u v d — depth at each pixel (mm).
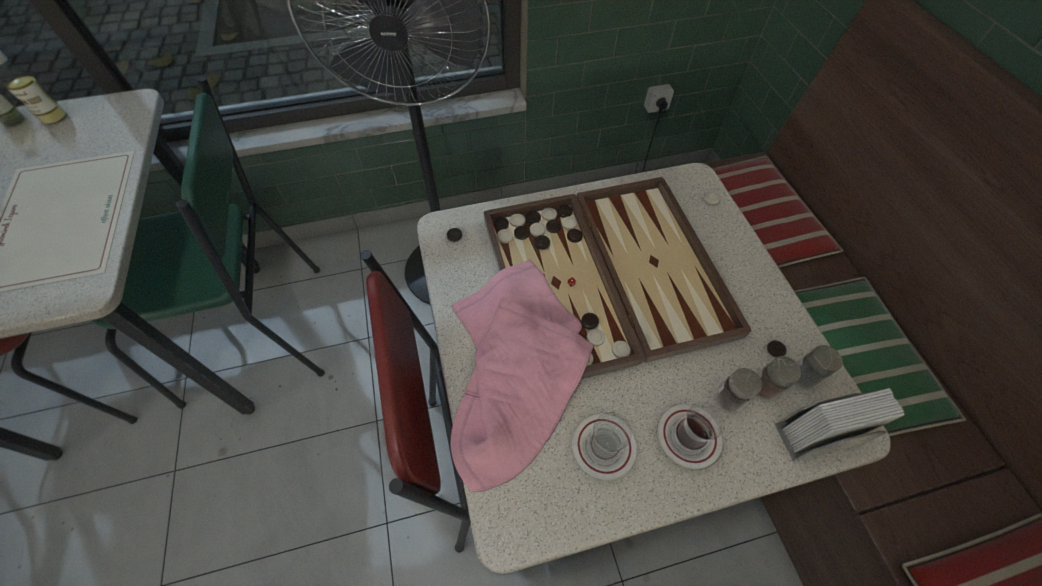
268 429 1549
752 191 1488
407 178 1846
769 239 1389
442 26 1048
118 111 1248
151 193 1615
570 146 1926
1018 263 1029
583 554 1367
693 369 877
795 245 1381
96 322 1240
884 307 1298
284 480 1466
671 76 1772
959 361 1170
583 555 1366
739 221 1067
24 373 1239
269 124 1609
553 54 1577
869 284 1337
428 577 1334
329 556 1359
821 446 734
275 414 1575
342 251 1933
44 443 1444
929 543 1014
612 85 1737
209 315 1771
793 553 1343
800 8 1535
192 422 1558
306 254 1924
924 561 996
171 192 1631
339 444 1525
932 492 1069
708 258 977
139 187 1114
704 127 2034
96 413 1571
